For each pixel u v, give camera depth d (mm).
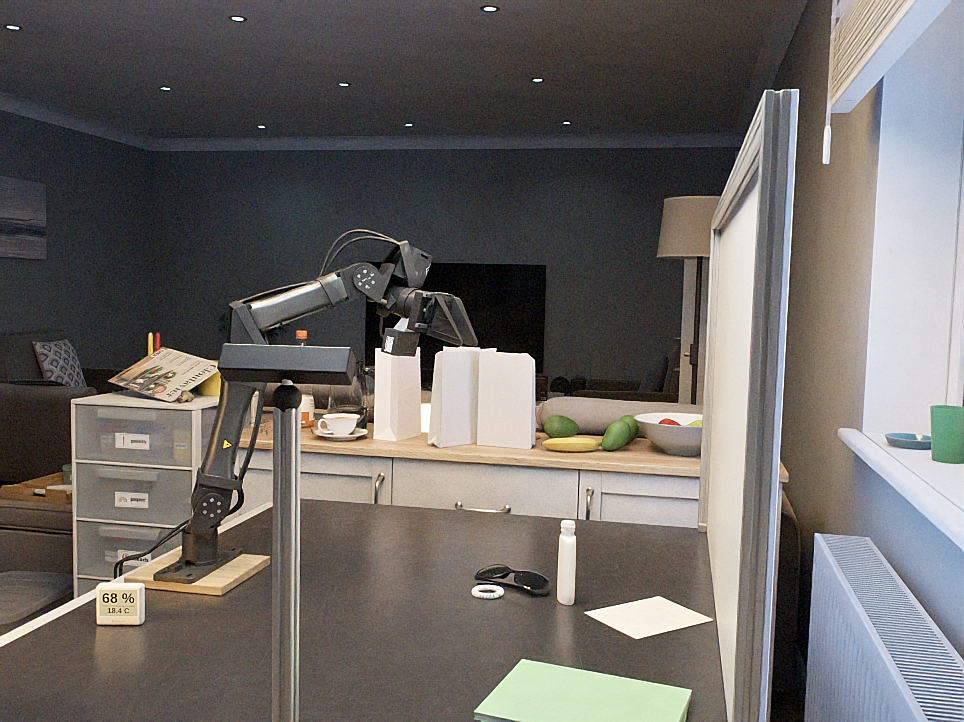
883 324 2015
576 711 1086
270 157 7414
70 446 5142
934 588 1432
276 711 877
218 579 1544
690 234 3535
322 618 1420
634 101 5604
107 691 1149
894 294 2006
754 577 750
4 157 5972
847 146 2387
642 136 6752
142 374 2728
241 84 5401
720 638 1332
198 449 2547
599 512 2292
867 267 2060
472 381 2480
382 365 2517
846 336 2285
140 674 1202
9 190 5980
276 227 7452
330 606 1474
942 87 1953
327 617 1425
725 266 1666
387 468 2399
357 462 2415
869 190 2075
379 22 4067
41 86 5597
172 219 7636
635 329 6923
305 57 4724
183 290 7667
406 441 2505
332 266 7379
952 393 1958
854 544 1718
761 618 747
